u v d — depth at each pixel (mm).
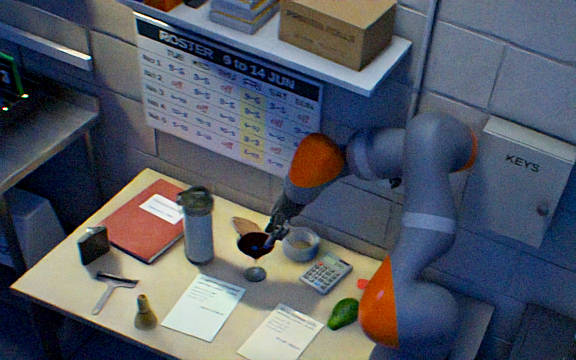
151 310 2025
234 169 2294
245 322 2061
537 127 1847
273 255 2259
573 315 2222
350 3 1648
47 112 2268
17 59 2294
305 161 1899
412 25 1780
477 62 1786
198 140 2244
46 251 2534
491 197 1931
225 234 2280
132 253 2139
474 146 1760
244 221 2313
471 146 1745
